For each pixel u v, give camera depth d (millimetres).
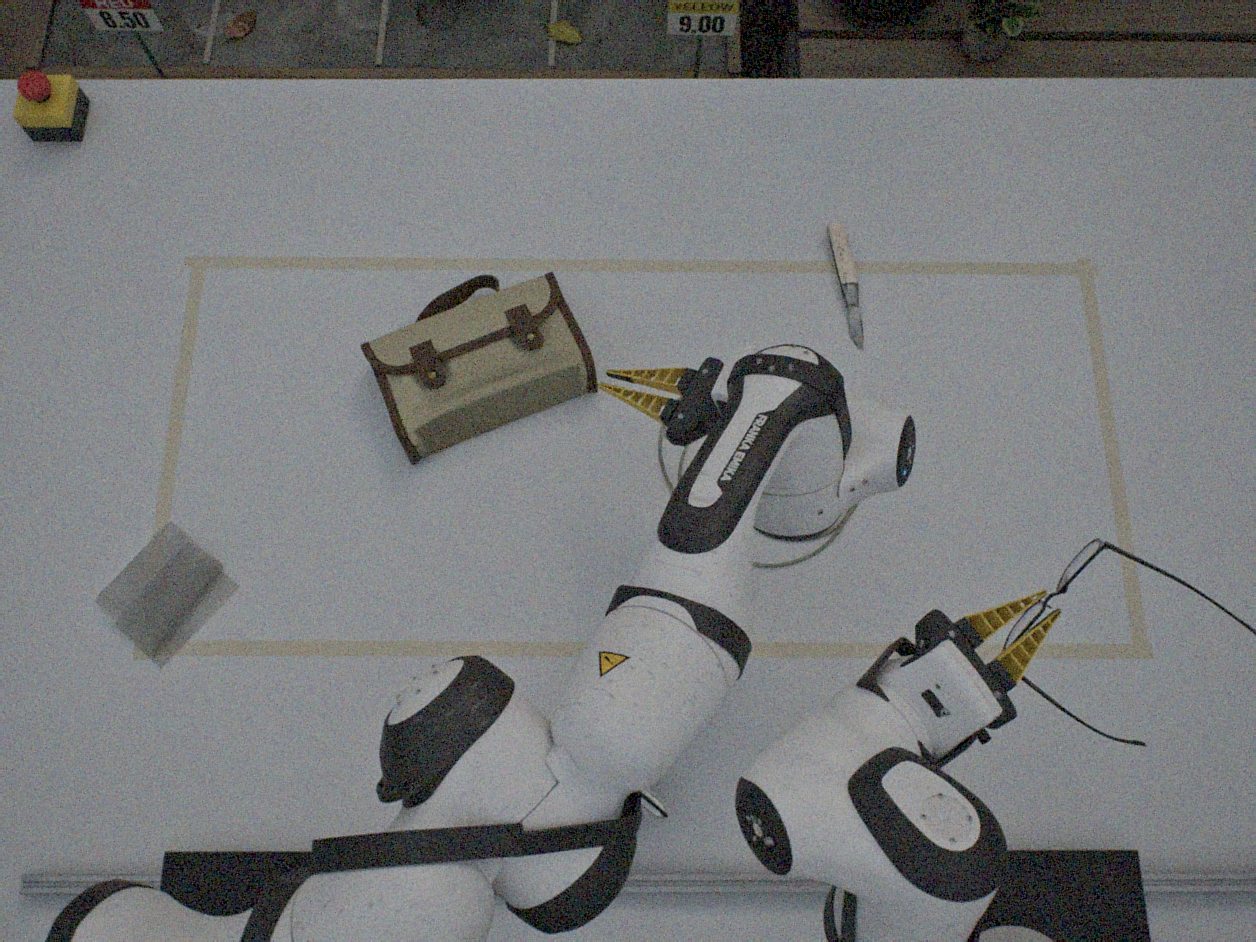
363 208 1446
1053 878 1154
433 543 1299
